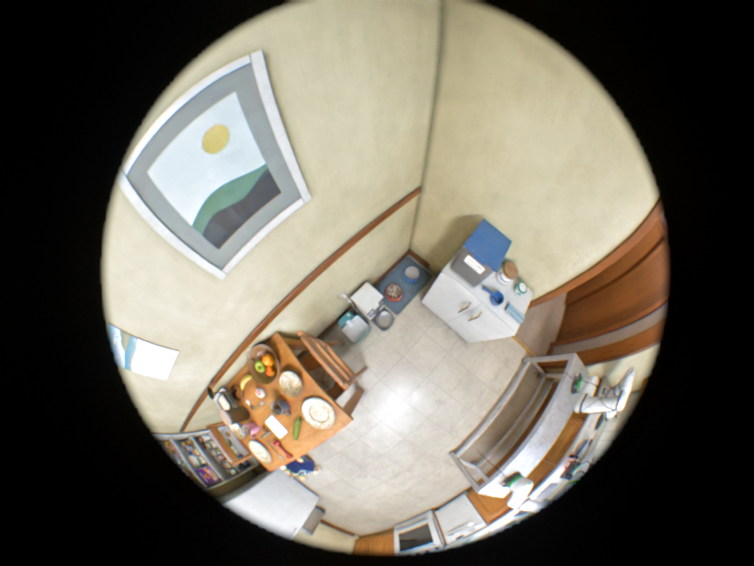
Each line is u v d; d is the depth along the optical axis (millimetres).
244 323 639
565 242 561
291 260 685
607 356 420
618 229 237
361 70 290
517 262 921
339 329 1621
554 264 687
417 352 1522
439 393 1343
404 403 1316
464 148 695
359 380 1416
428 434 1156
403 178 909
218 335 518
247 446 505
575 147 259
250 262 511
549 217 575
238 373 760
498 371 1381
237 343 656
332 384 984
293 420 673
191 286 326
